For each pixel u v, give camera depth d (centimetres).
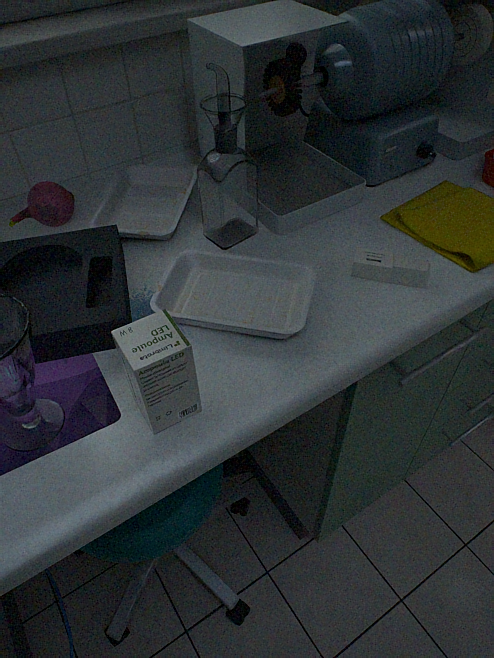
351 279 71.5
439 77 83.0
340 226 80.5
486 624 119.5
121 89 84.4
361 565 129.2
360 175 87.7
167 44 84.0
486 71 100.1
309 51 100.9
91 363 61.4
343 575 127.6
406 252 75.6
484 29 87.2
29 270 70.5
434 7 78.5
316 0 91.4
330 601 123.5
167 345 47.7
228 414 56.0
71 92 80.2
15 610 120.9
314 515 113.8
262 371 60.2
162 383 49.0
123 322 60.0
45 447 53.4
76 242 70.2
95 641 118.5
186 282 70.9
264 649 116.7
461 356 92.3
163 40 83.3
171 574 128.5
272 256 75.5
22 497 49.7
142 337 48.4
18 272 70.0
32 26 75.0
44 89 77.7
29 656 114.4
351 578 127.1
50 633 119.8
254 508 140.2
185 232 80.1
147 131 91.8
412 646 116.6
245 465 107.3
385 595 124.2
